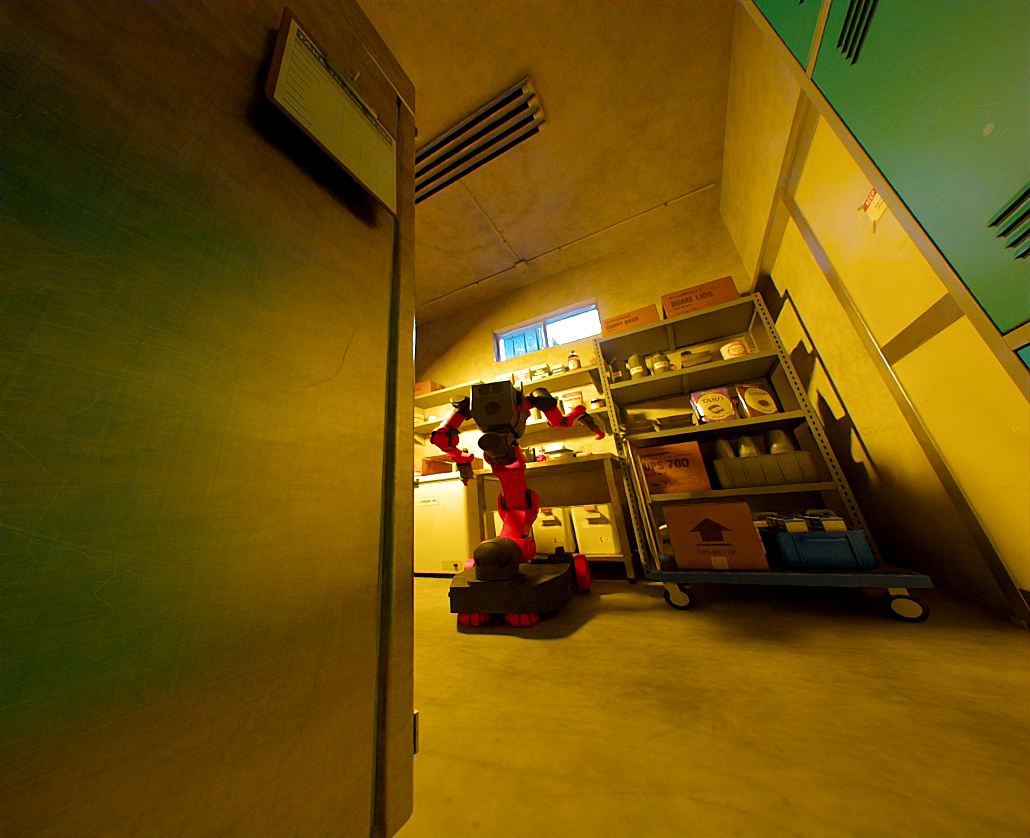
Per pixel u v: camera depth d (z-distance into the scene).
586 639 0.956
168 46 0.365
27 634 0.203
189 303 0.320
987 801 0.394
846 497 1.403
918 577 0.931
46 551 0.216
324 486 0.391
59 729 0.204
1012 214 0.275
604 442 2.411
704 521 1.226
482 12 1.432
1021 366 0.302
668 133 1.945
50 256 0.251
